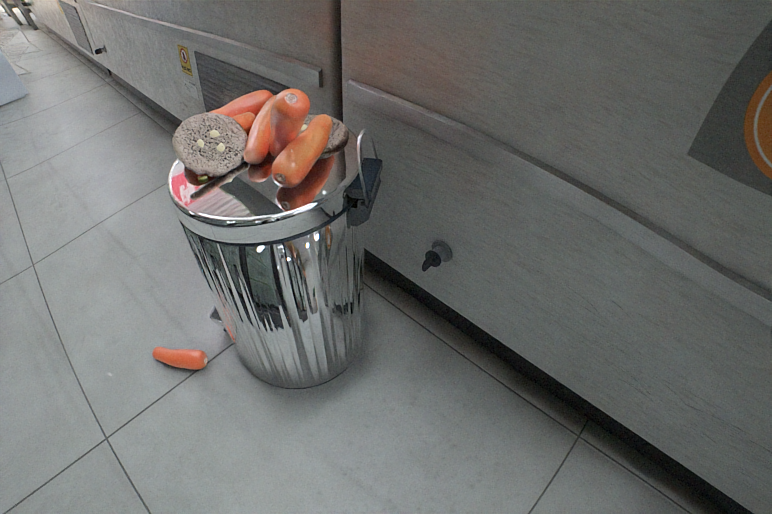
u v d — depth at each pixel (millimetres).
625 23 286
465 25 401
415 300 837
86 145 1277
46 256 882
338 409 668
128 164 1175
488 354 750
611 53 311
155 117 1401
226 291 503
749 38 233
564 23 326
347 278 557
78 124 1406
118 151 1235
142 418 622
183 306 803
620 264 422
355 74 559
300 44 602
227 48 743
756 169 268
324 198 433
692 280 352
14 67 2013
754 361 342
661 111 305
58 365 672
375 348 756
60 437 573
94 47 1625
